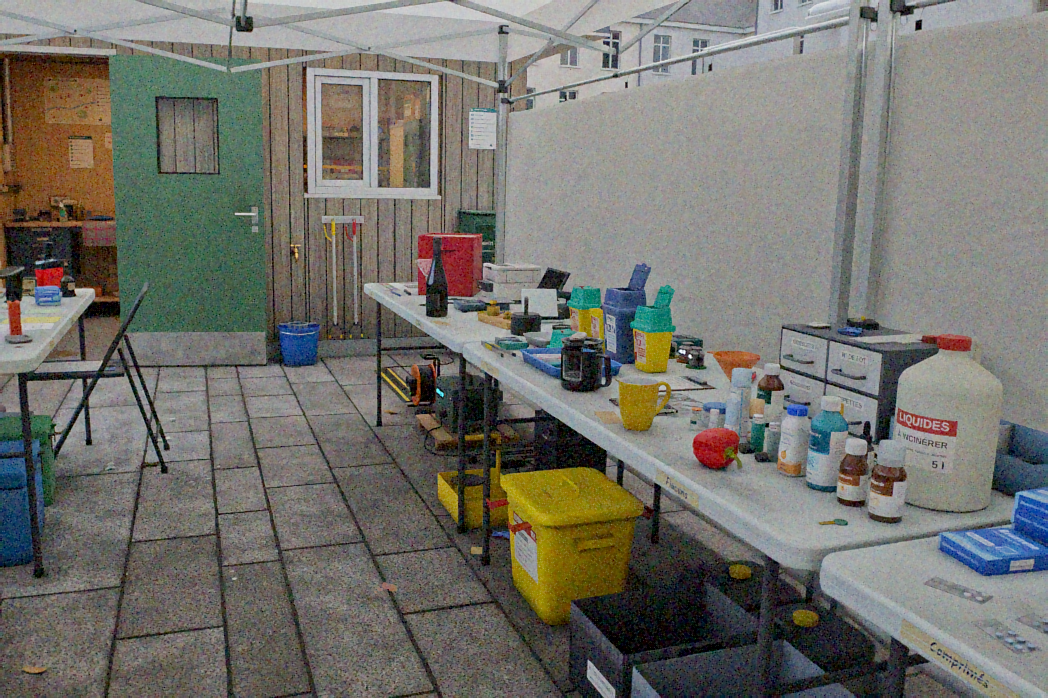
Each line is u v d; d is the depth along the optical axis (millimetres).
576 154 4234
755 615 2419
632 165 3698
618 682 2052
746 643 2150
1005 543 1297
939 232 2164
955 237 2120
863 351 1918
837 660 2220
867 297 2336
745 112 2932
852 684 2227
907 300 2264
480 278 4449
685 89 3274
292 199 6289
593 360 2318
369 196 6476
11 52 5578
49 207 8328
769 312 2867
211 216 5969
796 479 1658
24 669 2274
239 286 6080
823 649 2241
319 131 6297
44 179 8272
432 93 6502
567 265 4374
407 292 4278
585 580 2613
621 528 2613
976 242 2063
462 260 4215
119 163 5808
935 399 1477
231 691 2238
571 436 3514
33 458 3074
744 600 2511
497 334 3204
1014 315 1971
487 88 6628
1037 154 1895
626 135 3737
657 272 3536
